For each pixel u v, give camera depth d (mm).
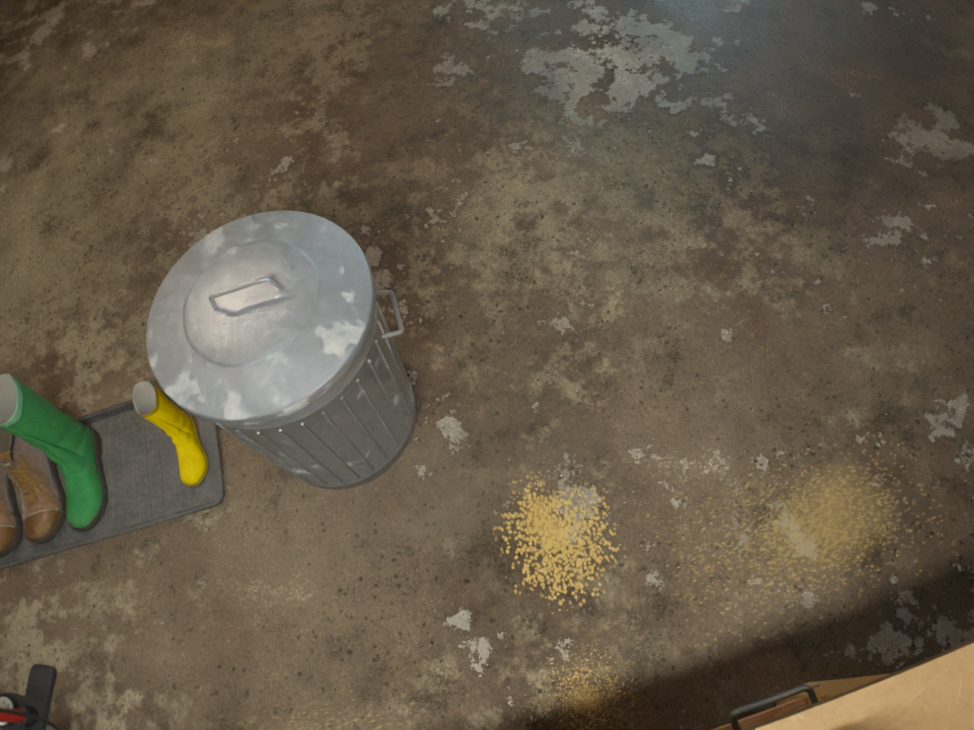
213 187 2285
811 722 687
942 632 1495
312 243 1385
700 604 1591
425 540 1725
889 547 1589
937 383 1739
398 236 2111
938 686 683
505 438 1811
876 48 2241
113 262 2205
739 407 1775
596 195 2095
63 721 1623
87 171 2400
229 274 1357
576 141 2190
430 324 1973
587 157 2159
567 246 2030
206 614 1704
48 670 1663
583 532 1691
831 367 1791
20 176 2442
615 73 2297
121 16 2780
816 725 685
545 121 2239
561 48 2374
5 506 1824
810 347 1820
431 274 2041
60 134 2508
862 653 1502
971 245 1892
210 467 1863
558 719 1524
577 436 1792
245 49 2567
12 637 1726
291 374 1273
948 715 670
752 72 2242
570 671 1563
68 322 2127
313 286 1327
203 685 1632
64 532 1830
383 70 2423
